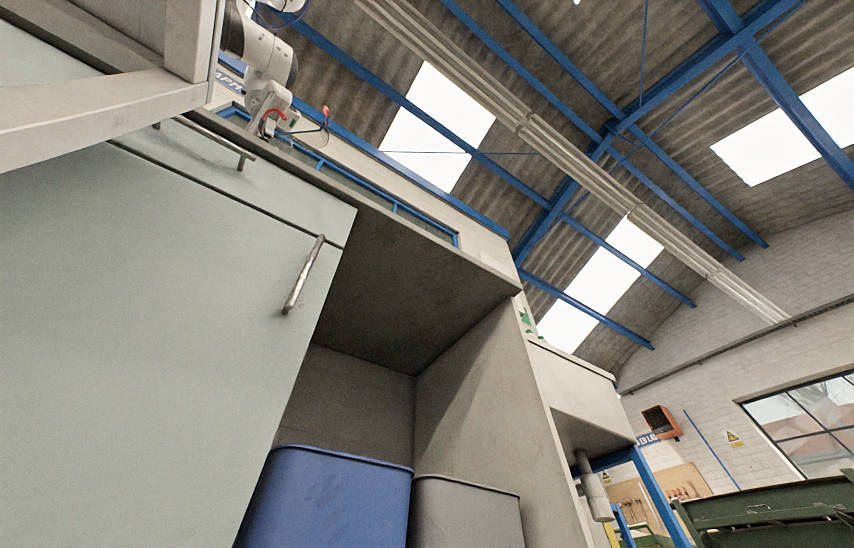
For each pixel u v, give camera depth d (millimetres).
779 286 4767
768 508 2413
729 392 4696
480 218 2813
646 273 4965
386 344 1079
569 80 3721
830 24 3136
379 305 953
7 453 251
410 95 3504
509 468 681
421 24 2242
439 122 3611
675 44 3334
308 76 3246
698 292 5538
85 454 267
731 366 4794
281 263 497
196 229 453
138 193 441
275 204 581
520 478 649
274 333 414
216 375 346
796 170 4249
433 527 484
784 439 4265
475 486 560
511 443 703
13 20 530
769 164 4216
